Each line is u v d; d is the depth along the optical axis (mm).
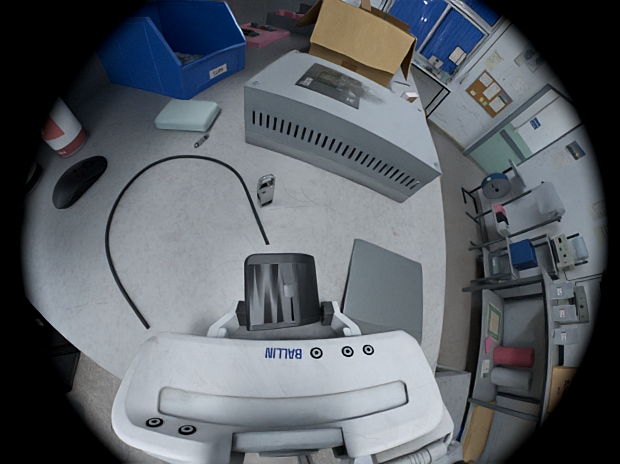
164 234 173
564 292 686
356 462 220
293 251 213
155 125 210
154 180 186
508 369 1018
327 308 150
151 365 69
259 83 167
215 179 213
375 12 721
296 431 52
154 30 119
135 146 190
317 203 245
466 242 1941
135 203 170
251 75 317
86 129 164
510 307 1431
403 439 54
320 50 358
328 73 220
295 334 182
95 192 152
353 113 193
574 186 904
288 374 86
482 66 1520
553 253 995
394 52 304
